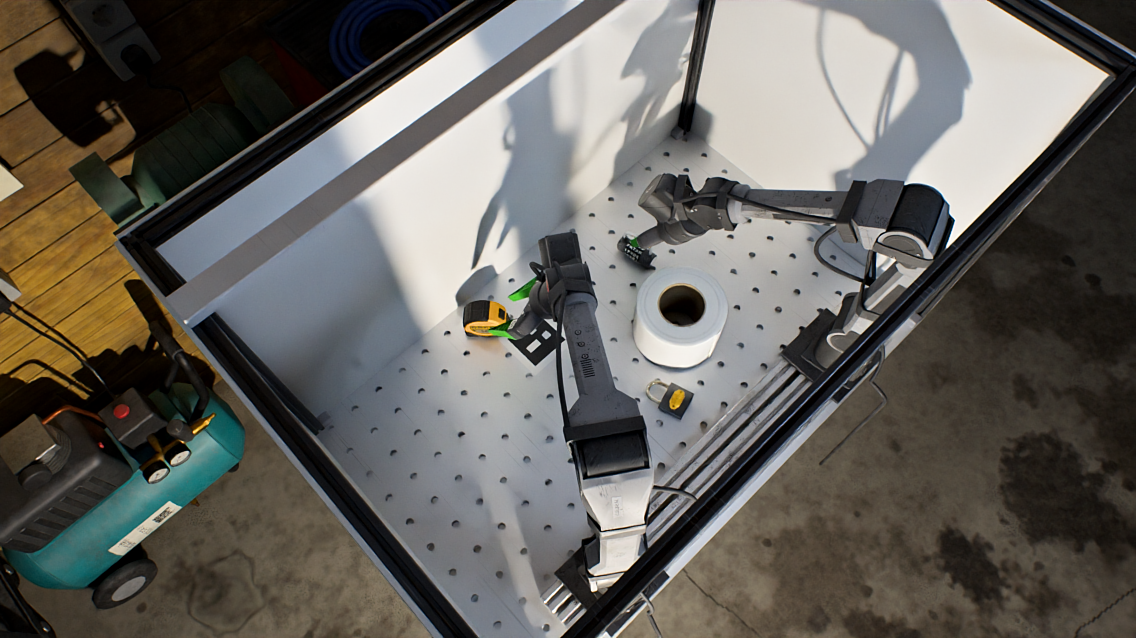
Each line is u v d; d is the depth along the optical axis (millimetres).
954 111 1106
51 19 1253
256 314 1048
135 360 1917
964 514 2034
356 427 1368
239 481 2102
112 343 1824
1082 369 2194
